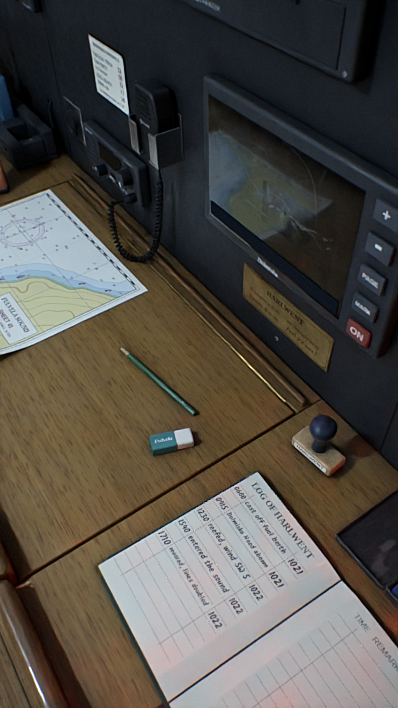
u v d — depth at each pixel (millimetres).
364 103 490
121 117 905
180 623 566
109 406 761
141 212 1003
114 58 834
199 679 538
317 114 543
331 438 652
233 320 863
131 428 737
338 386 717
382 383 639
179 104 742
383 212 495
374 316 566
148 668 549
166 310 881
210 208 754
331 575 597
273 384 780
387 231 508
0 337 848
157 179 893
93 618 583
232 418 744
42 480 690
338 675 532
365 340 594
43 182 1131
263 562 604
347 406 719
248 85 609
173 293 907
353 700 518
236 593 584
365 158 516
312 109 545
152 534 627
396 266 517
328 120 534
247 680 531
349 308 601
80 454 713
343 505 659
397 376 612
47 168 1166
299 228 612
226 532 627
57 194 1102
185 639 556
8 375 801
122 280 927
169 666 540
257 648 552
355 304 582
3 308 889
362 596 591
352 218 537
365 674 532
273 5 500
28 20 1057
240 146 637
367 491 670
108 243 996
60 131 1175
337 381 714
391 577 601
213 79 633
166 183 873
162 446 702
